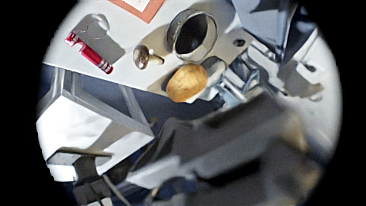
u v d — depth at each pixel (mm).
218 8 194
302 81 582
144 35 166
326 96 530
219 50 296
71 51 119
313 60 387
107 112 255
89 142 257
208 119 59
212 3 180
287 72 770
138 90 1424
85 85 957
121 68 185
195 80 229
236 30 269
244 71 1812
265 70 1101
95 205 194
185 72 230
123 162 1766
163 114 2238
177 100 260
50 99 144
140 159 87
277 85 1125
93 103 220
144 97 1583
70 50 117
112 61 167
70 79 188
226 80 688
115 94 1257
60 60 116
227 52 322
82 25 107
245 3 162
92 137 251
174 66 253
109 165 427
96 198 202
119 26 136
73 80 188
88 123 214
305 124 1160
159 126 2535
